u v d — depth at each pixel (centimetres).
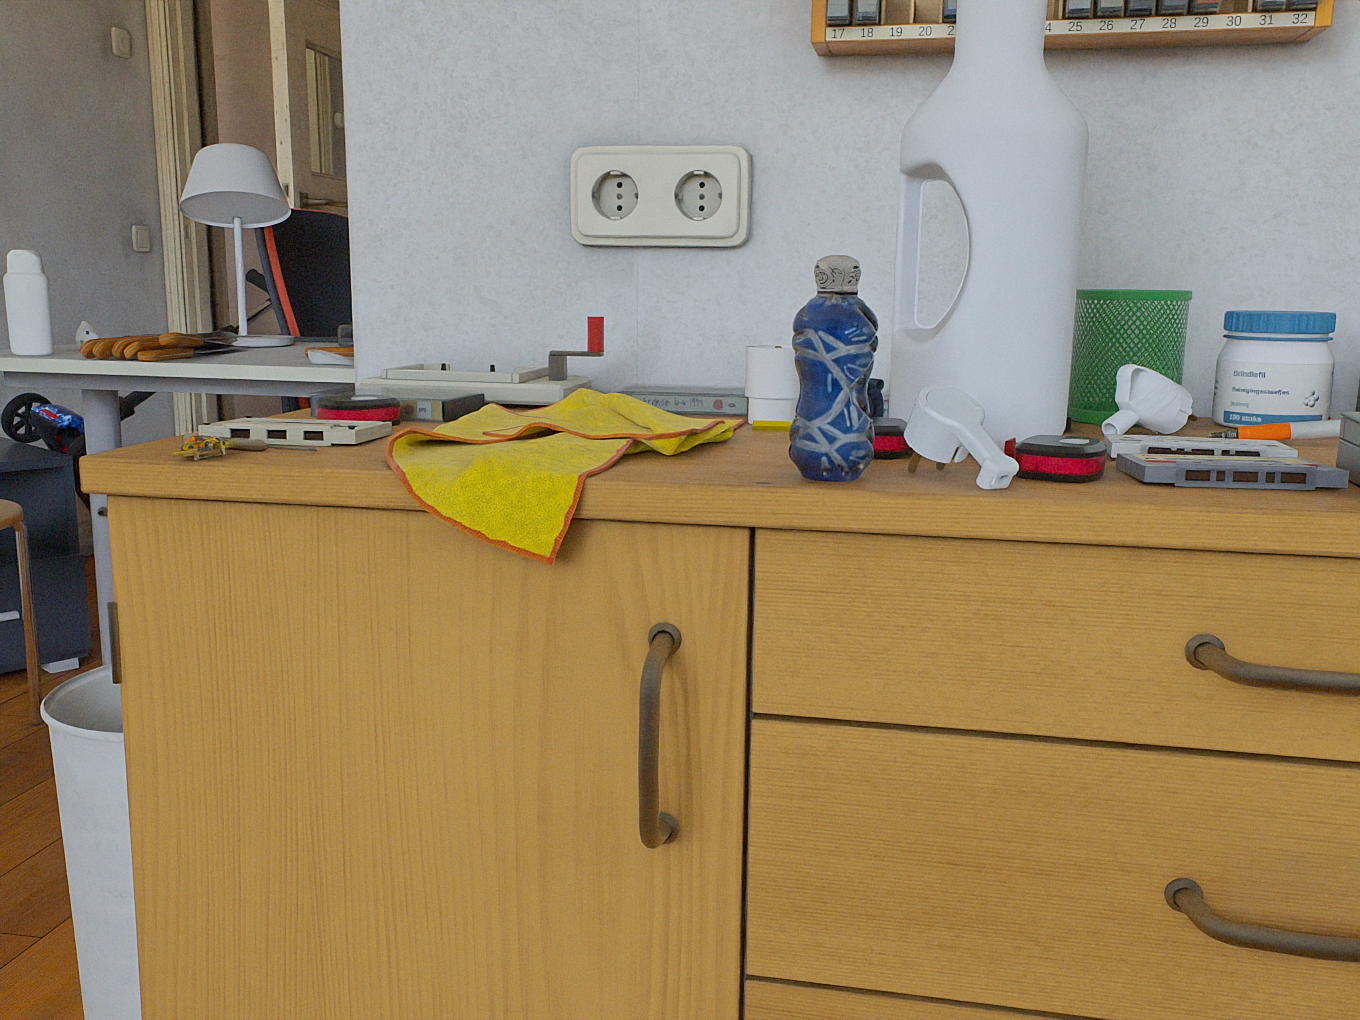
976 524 63.4
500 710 71.7
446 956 75.3
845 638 67.1
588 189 106.2
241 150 235.6
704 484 66.0
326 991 77.3
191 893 77.9
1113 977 67.6
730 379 108.9
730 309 107.9
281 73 320.4
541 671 70.8
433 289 112.7
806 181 104.7
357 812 74.7
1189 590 63.2
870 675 67.2
